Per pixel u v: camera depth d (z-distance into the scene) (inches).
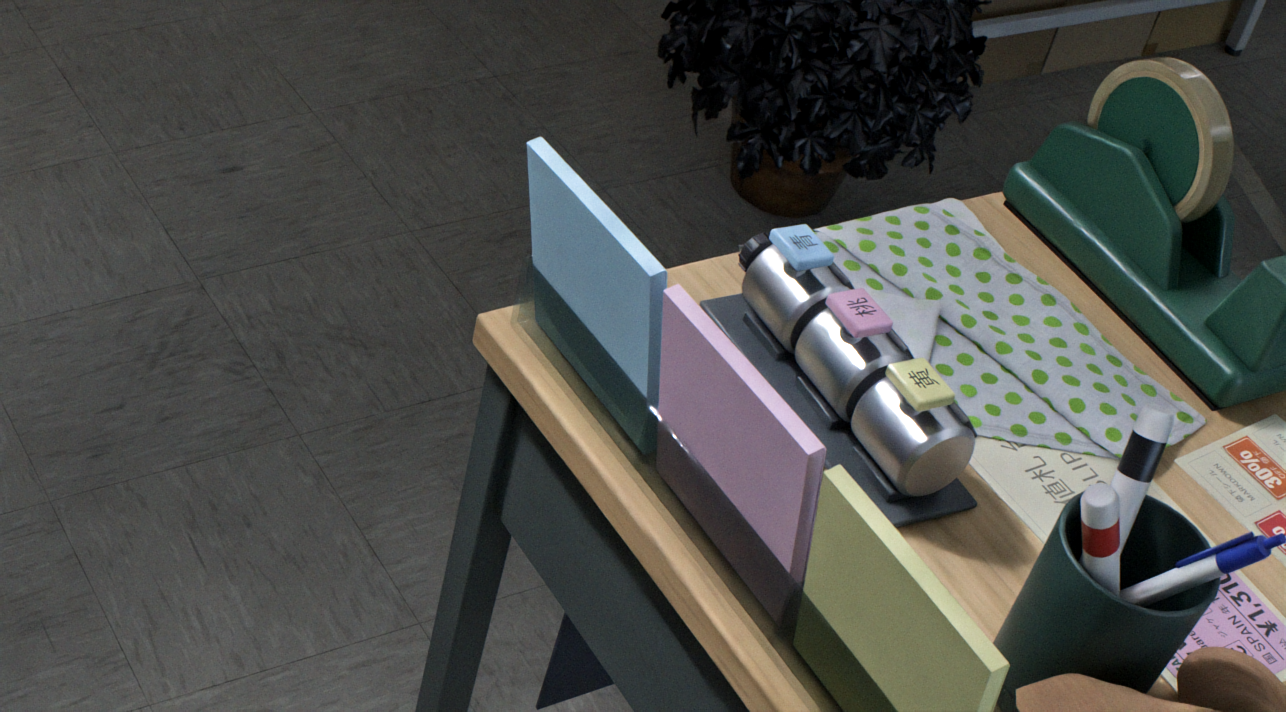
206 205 88.93
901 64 77.24
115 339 81.90
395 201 89.23
